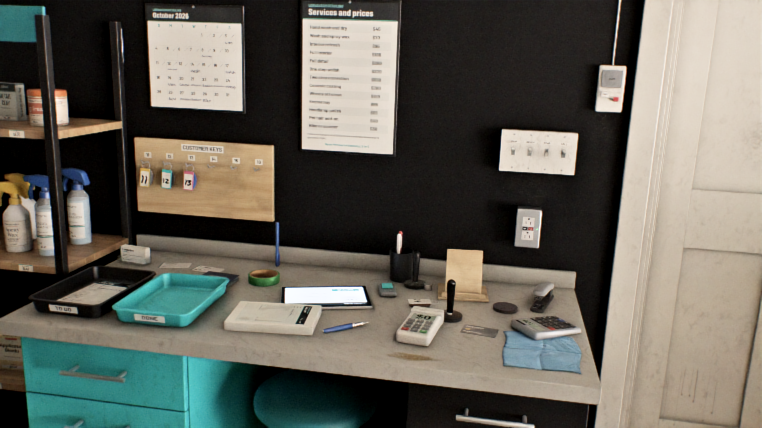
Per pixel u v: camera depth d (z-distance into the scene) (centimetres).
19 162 222.3
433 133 195.5
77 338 157.0
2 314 236.9
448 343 155.8
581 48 183.2
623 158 187.5
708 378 212.8
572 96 186.3
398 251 195.7
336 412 167.1
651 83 180.0
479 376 141.0
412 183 199.9
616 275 193.0
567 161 186.9
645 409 217.3
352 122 198.5
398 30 190.3
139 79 208.2
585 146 188.7
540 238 196.7
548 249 197.0
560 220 194.5
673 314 209.0
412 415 152.2
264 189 207.1
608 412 202.5
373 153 199.5
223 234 214.8
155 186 213.6
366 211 204.5
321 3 192.5
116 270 188.2
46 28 172.5
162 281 183.8
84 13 206.7
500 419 148.5
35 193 223.8
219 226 214.4
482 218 198.5
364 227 205.7
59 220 183.3
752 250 200.6
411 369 143.5
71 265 190.0
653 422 217.8
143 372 162.6
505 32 185.8
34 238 212.5
